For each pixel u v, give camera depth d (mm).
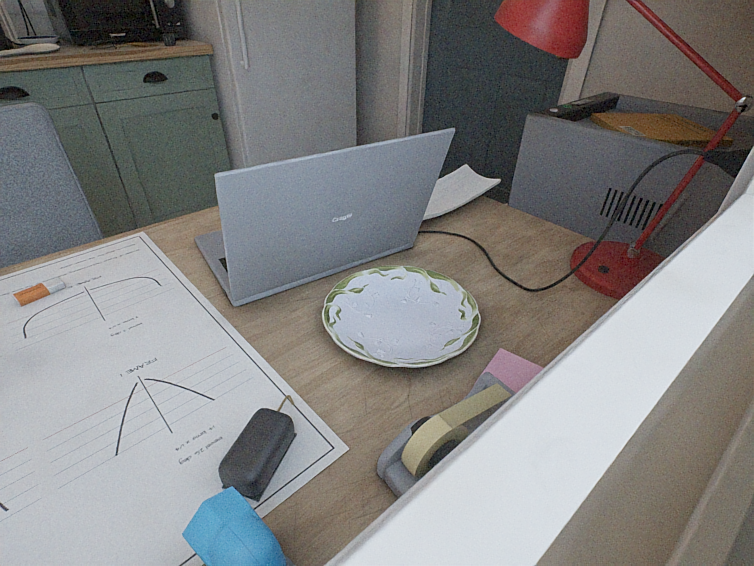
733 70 1321
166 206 2121
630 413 147
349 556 110
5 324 581
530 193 980
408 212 667
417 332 566
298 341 560
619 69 1552
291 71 2057
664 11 1393
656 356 169
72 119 1708
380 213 630
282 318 598
